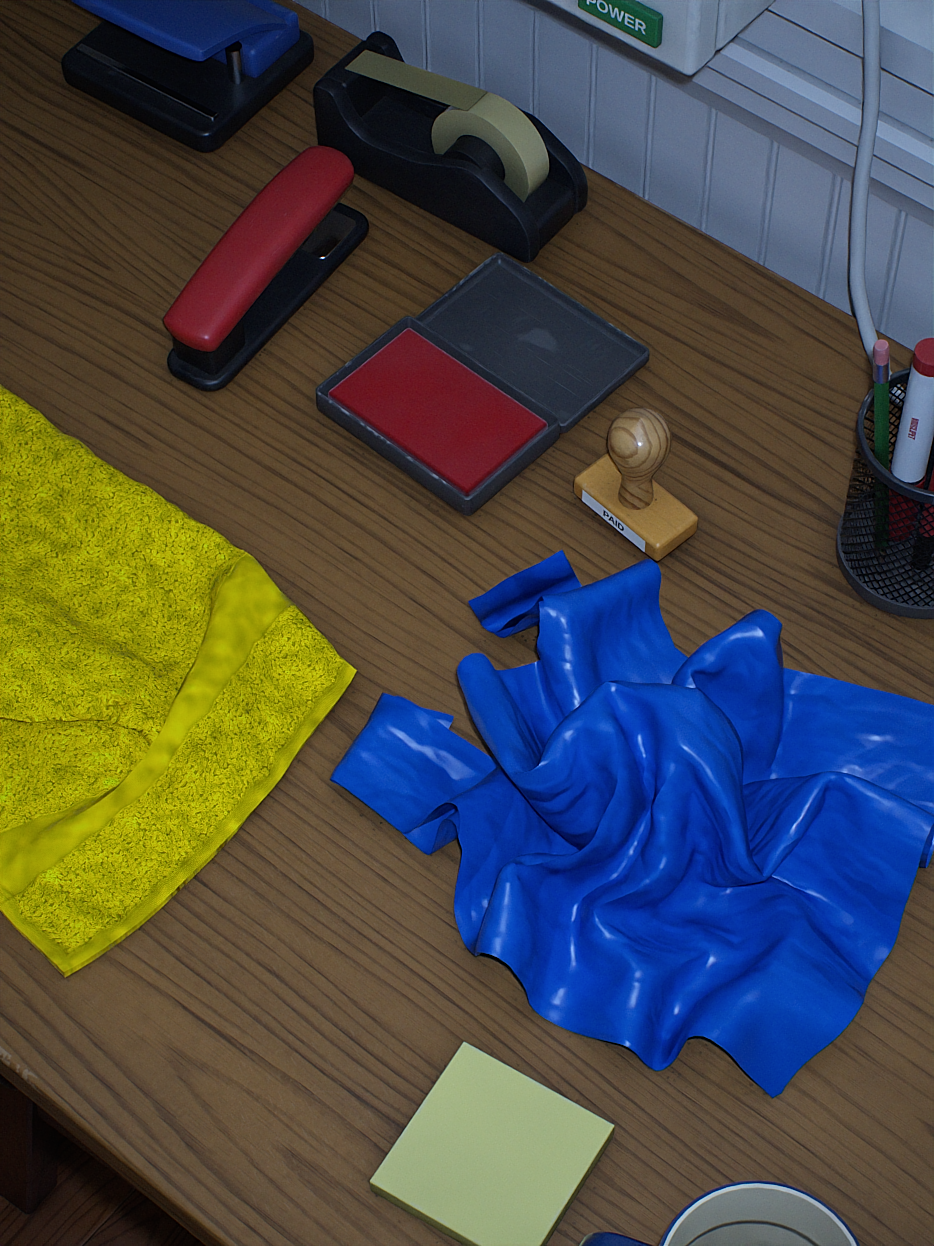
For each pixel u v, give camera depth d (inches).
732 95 51.24
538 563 46.21
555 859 41.90
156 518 48.44
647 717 42.59
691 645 47.51
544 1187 40.77
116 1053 42.71
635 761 42.58
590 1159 41.04
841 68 48.74
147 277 53.27
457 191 52.93
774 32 49.33
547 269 53.25
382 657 47.44
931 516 45.23
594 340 51.89
